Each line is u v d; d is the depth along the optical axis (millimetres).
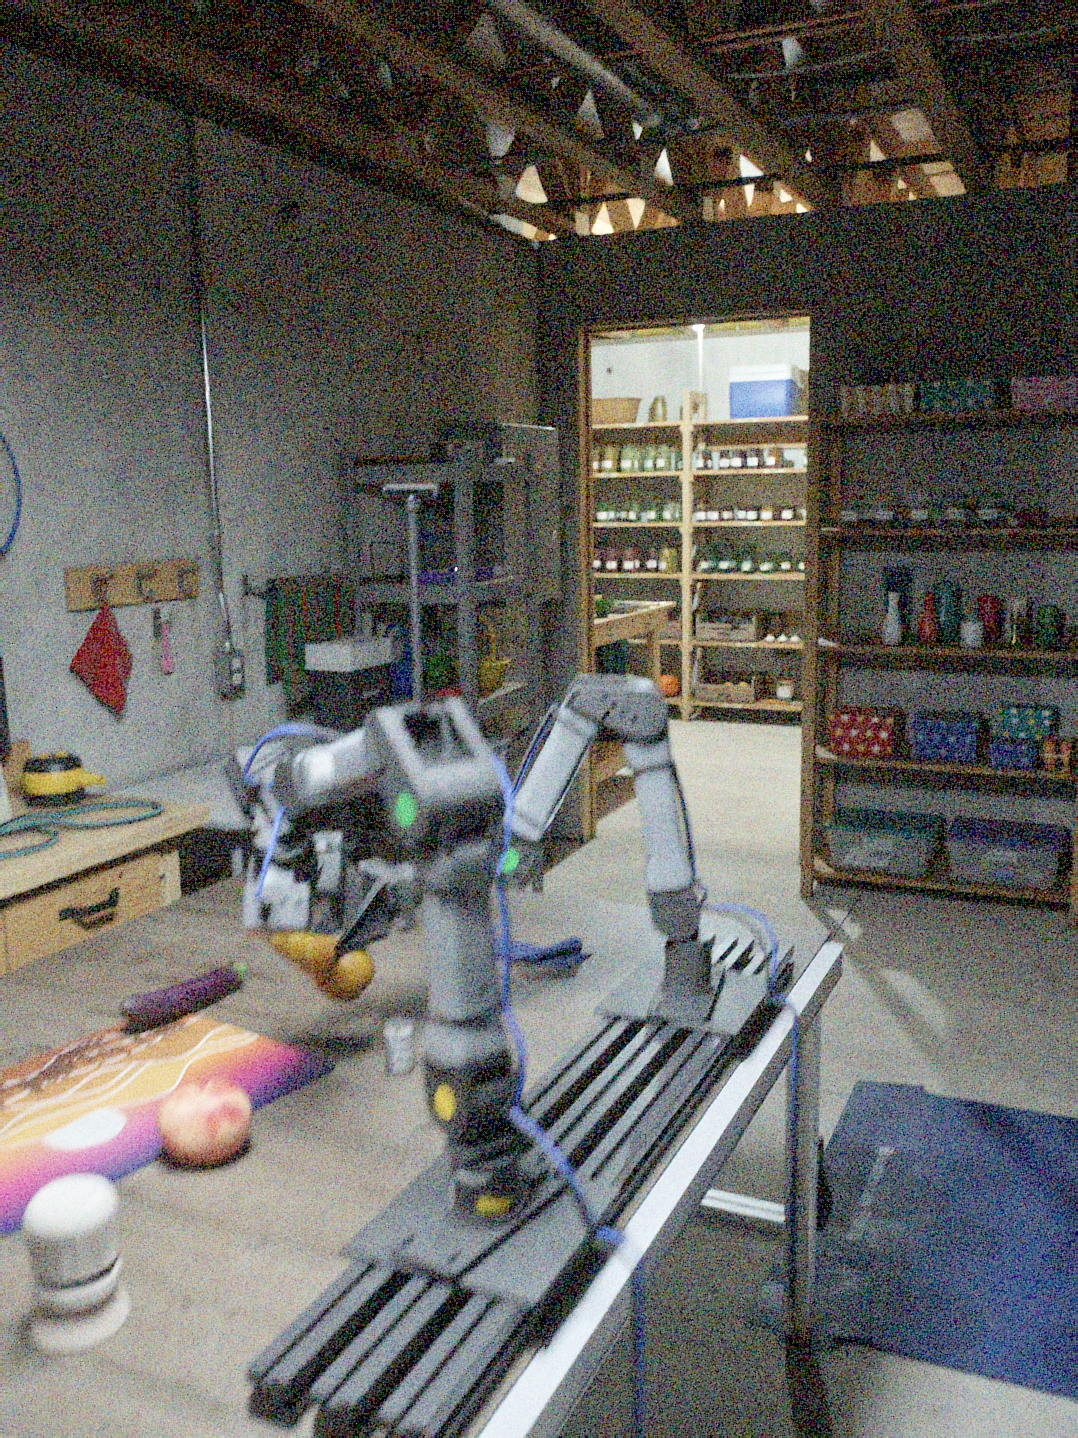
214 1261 1160
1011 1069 3076
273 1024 1682
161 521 3025
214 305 3152
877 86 4193
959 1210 2447
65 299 2716
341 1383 944
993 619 4226
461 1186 1109
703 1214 2132
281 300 3396
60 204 2688
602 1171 1238
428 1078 1132
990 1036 3262
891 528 4149
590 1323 1068
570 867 4808
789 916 4209
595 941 1971
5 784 2622
